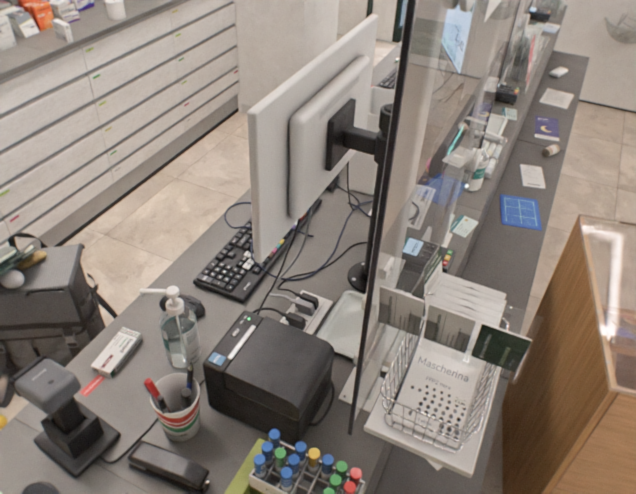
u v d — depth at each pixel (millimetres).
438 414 886
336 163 1152
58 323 1979
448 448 865
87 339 2095
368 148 1111
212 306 1255
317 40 3578
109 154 2848
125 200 3081
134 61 2804
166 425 958
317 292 1302
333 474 794
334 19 3722
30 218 2509
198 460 974
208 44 3332
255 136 886
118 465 961
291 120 967
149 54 2889
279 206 1059
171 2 2904
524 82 2270
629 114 4141
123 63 2739
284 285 1315
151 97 3028
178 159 3426
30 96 2310
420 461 1209
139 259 2716
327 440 1012
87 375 1101
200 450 988
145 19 2801
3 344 2034
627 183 3410
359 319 1231
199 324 1213
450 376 912
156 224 2930
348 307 1258
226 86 3658
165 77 3063
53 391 871
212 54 3402
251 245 1375
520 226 1864
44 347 2066
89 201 2851
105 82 2669
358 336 1194
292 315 1195
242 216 1514
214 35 3385
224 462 973
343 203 1578
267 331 1022
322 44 3670
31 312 1926
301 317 1192
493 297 973
